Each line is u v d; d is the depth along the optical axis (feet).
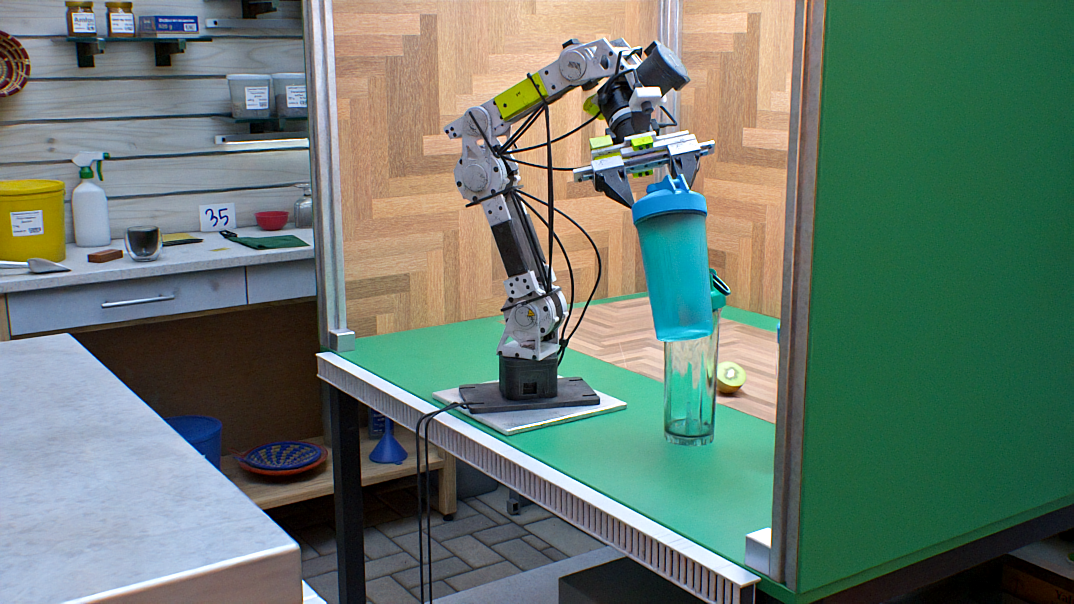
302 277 10.001
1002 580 8.659
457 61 7.511
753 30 7.763
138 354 10.749
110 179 10.261
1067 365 4.686
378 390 6.460
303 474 10.813
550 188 5.587
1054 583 8.334
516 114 5.687
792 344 3.908
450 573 10.258
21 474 1.791
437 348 7.217
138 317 9.286
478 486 11.943
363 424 12.205
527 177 7.984
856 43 3.664
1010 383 4.488
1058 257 4.509
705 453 5.373
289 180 11.178
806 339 3.828
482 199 5.866
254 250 9.810
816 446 3.919
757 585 4.189
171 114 10.447
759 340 7.349
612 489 4.951
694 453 5.373
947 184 4.049
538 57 7.853
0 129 9.705
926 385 4.196
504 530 11.138
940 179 4.022
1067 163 4.424
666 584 6.629
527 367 5.928
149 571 1.461
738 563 4.262
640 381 6.499
